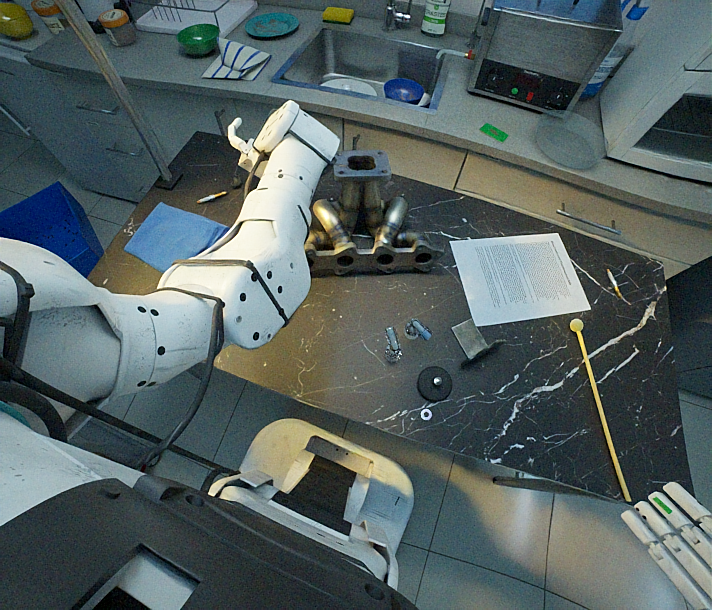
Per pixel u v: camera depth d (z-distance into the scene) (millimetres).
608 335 690
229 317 320
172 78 960
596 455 583
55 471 90
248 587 75
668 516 315
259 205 426
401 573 1135
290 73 986
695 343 1240
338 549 229
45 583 60
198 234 790
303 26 1094
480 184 963
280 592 79
